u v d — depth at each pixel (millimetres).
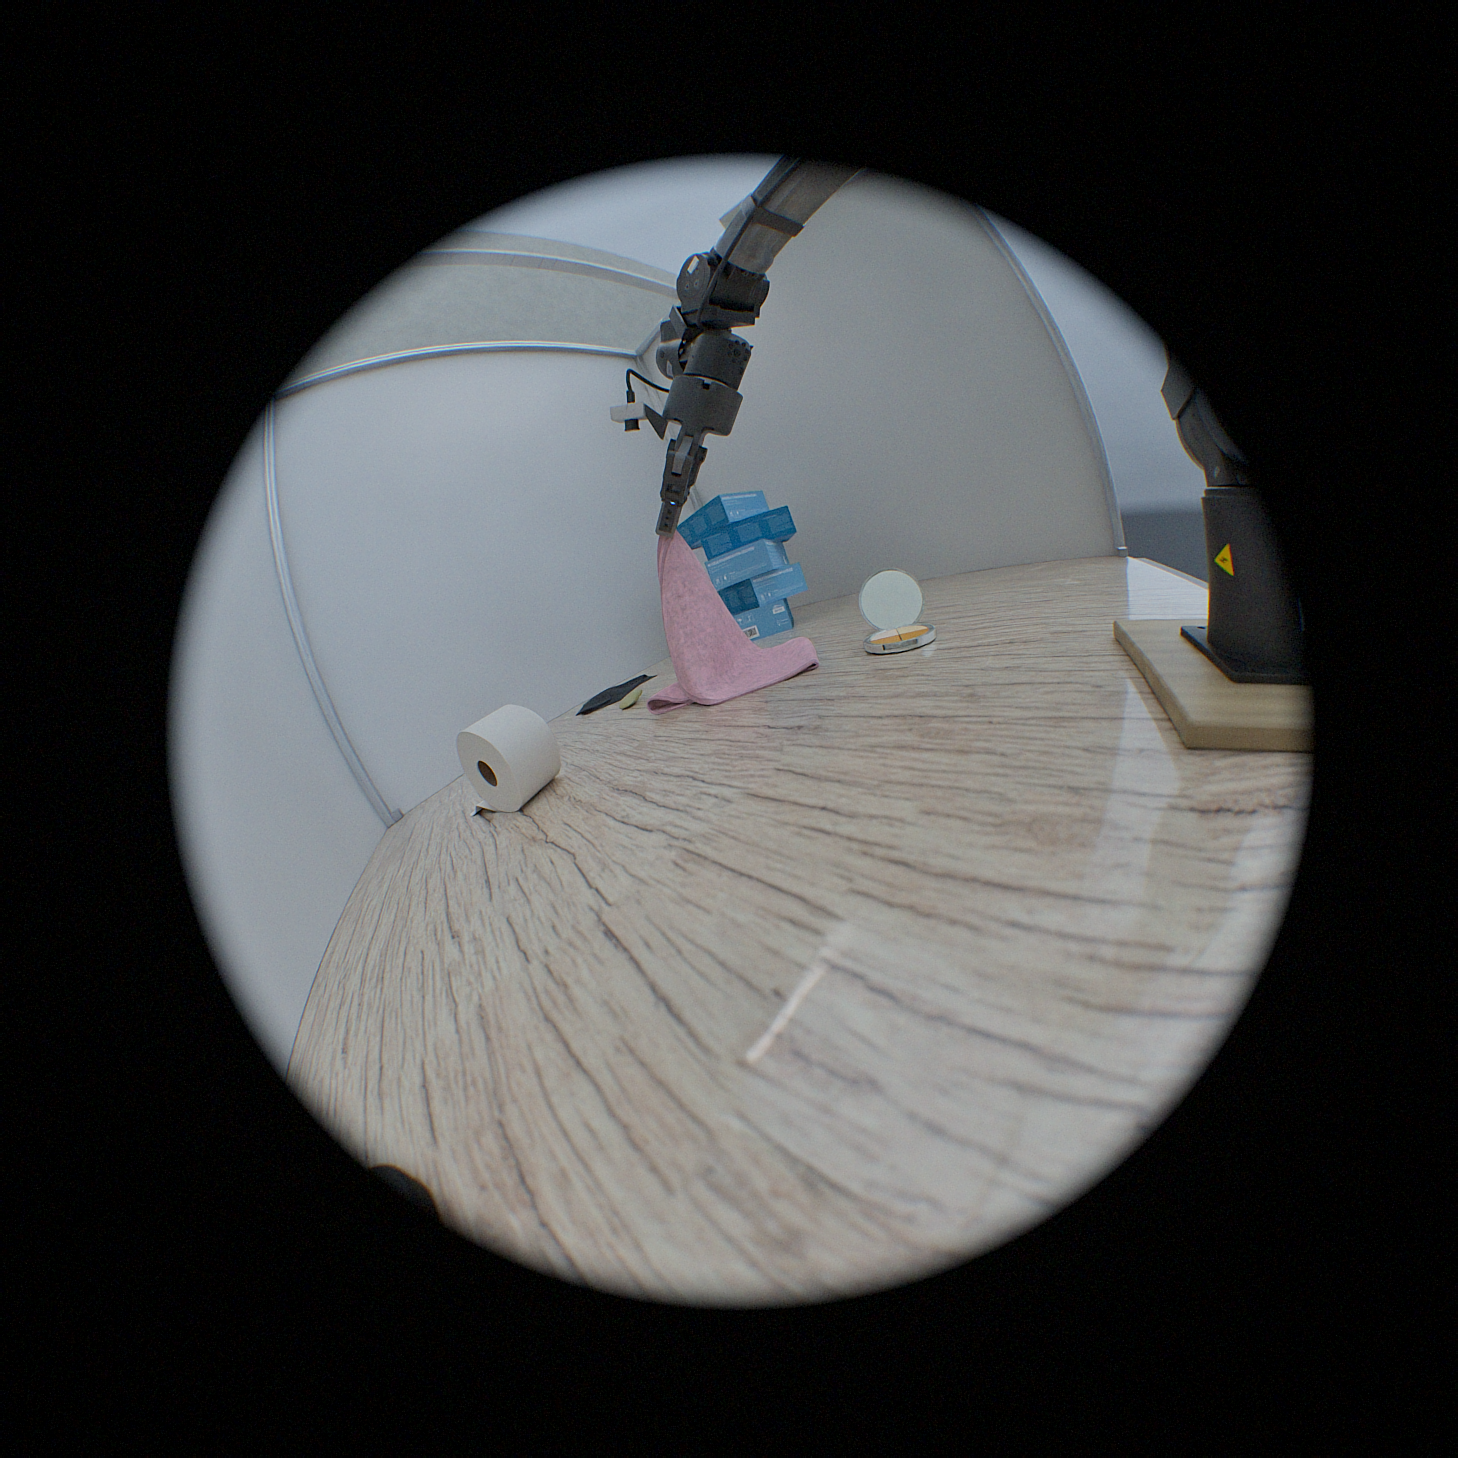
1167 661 98
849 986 74
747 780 190
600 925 122
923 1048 52
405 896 191
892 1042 56
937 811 117
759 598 601
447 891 181
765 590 604
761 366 611
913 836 111
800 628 592
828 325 464
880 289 349
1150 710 97
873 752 169
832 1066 56
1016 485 465
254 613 179
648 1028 77
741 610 666
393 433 368
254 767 140
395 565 449
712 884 127
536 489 640
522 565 646
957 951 69
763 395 661
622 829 187
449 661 556
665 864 147
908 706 198
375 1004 90
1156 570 250
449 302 338
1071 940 54
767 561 563
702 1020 77
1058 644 190
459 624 564
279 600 259
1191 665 85
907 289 322
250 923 70
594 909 132
